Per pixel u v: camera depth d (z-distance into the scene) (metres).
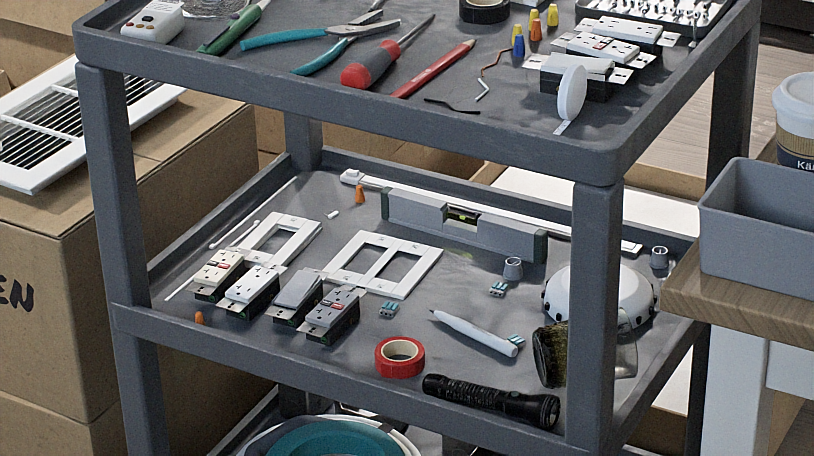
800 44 3.730
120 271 1.954
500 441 1.786
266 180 2.242
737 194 1.645
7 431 2.220
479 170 2.882
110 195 1.901
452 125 1.619
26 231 2.015
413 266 2.078
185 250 2.106
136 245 1.954
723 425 1.671
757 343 1.604
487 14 1.833
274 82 1.702
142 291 1.987
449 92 1.705
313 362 1.876
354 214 2.186
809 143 1.632
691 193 2.868
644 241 2.106
